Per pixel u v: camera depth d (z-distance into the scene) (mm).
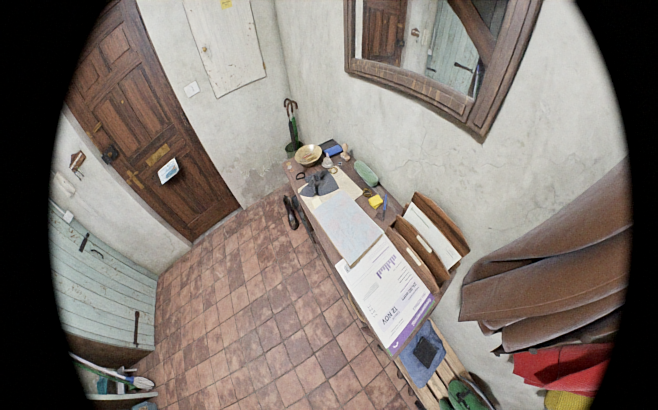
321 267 1280
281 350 925
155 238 964
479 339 391
